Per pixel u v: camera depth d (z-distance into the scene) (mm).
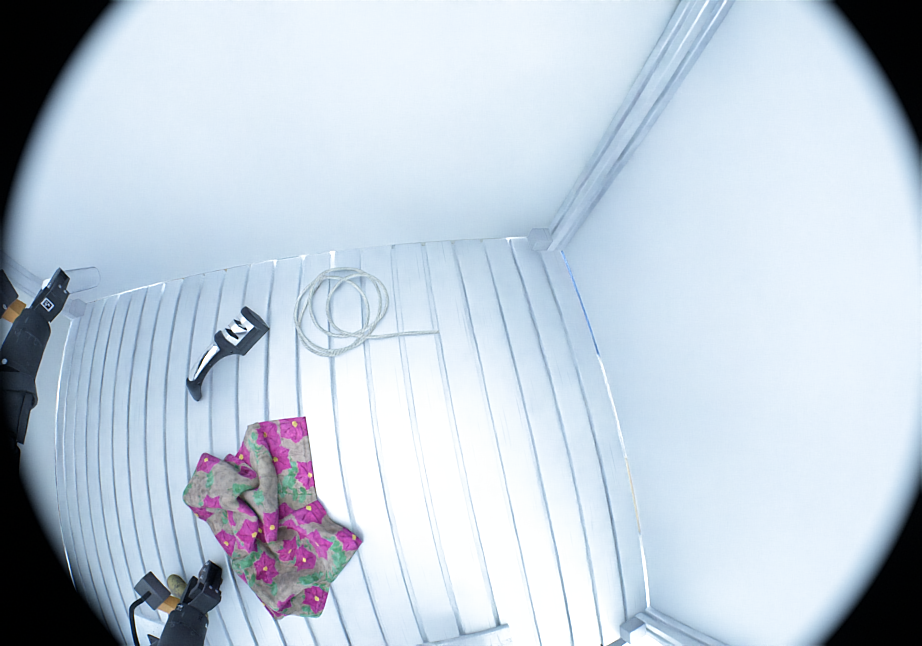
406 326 479
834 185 111
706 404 294
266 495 292
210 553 253
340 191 383
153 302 384
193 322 400
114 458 246
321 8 150
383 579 312
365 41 197
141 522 222
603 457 448
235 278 447
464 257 555
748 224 216
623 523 402
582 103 311
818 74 80
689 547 284
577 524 393
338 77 226
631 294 426
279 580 247
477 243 575
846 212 106
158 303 387
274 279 476
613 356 486
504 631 289
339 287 483
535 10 190
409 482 383
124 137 148
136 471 258
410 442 408
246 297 439
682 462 327
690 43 181
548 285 566
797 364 174
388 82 249
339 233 468
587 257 528
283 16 142
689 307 317
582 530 400
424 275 524
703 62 195
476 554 353
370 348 453
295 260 487
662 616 284
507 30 212
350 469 373
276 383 398
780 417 189
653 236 362
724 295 262
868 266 94
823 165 116
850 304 116
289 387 400
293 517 302
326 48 191
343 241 491
